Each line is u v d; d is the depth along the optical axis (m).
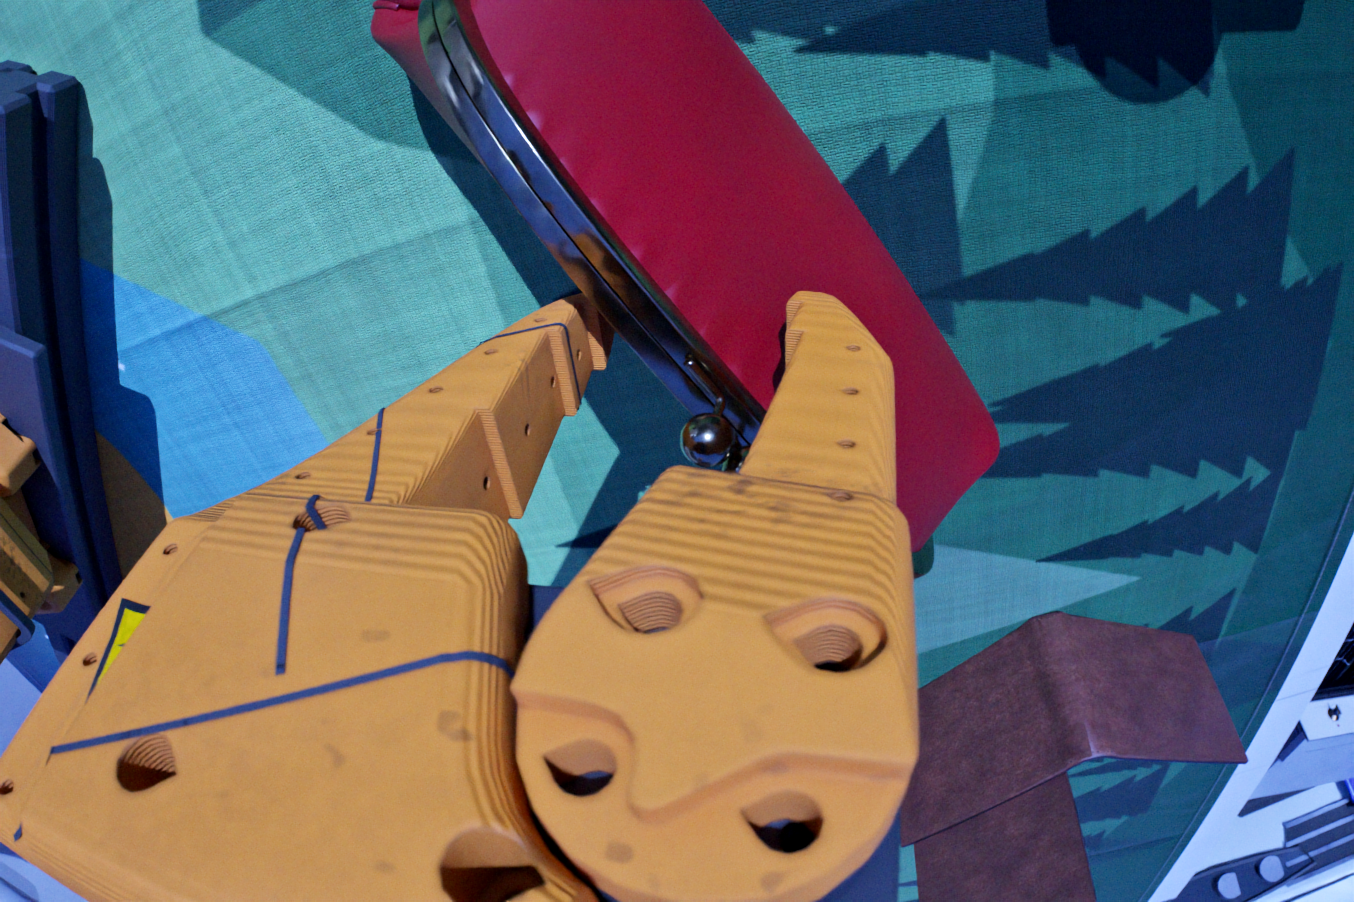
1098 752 0.195
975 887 0.201
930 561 0.146
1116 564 0.225
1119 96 0.138
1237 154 0.142
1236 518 0.210
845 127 0.151
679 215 0.102
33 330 0.163
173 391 0.204
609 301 0.093
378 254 0.175
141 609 0.051
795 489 0.051
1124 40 0.131
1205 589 0.231
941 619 0.245
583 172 0.093
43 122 0.138
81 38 0.137
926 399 0.144
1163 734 0.205
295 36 0.141
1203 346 0.174
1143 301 0.168
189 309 0.186
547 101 0.092
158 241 0.173
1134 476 0.202
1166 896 0.450
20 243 0.145
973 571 0.230
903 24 0.136
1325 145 0.135
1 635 0.144
